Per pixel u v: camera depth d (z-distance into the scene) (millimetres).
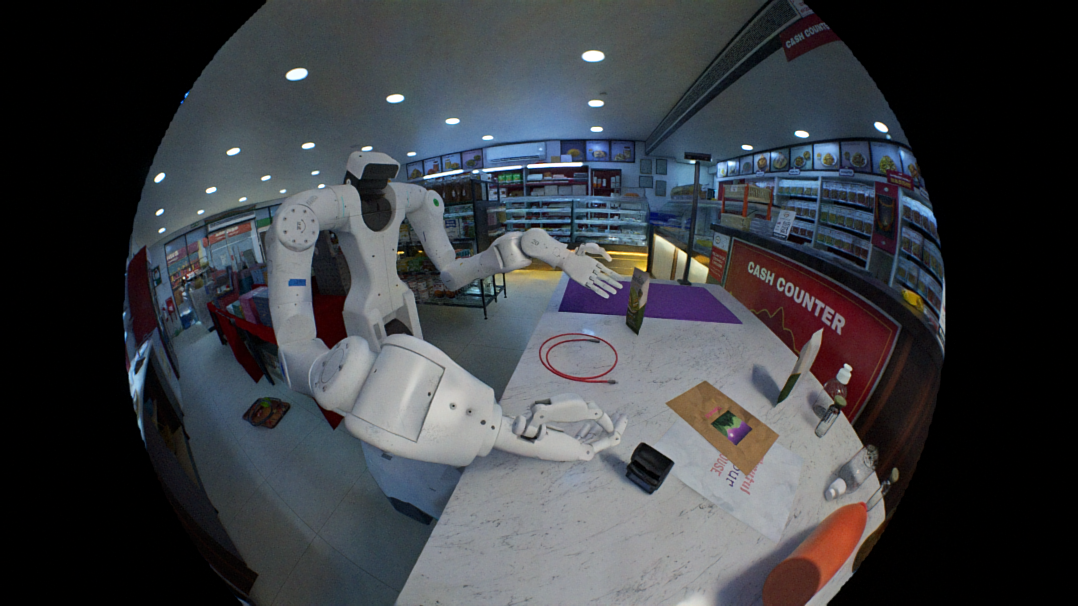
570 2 852
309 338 400
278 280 324
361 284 590
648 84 1970
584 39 1299
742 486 258
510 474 336
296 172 3543
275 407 1274
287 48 526
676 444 357
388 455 770
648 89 2094
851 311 367
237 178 2157
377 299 607
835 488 156
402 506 781
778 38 380
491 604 166
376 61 1231
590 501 290
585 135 4454
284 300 334
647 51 1338
